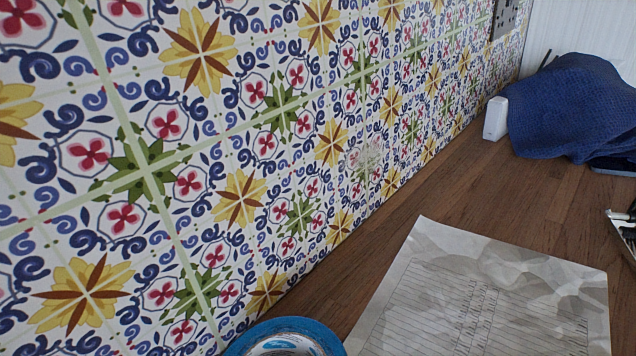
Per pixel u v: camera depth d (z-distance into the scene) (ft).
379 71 1.351
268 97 0.959
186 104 0.781
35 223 0.625
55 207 0.642
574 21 2.675
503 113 2.071
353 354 1.053
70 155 0.637
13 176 0.582
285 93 1.003
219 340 1.080
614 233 1.383
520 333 1.082
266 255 1.139
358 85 1.270
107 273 0.750
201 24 0.757
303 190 1.193
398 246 1.449
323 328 1.013
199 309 0.981
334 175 1.313
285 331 1.014
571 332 1.072
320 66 1.085
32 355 0.682
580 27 2.668
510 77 2.925
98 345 0.780
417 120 1.744
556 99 1.996
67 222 0.664
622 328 1.072
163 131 0.758
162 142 0.763
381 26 1.278
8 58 0.538
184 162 0.817
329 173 1.284
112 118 0.673
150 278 0.834
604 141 1.779
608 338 1.047
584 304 1.151
